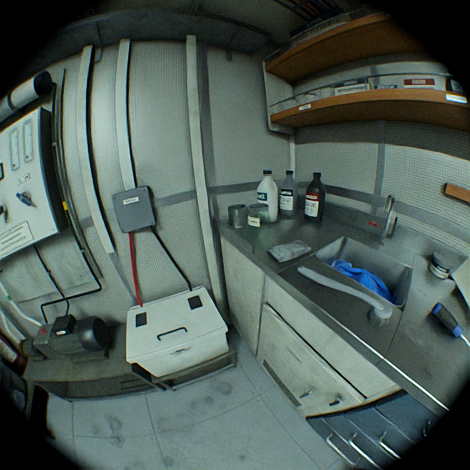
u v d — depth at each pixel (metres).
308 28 0.192
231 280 0.776
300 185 0.841
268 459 0.244
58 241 0.386
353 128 0.438
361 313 0.214
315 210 0.631
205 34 0.277
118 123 0.364
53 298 0.425
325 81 0.417
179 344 0.478
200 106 0.499
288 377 0.457
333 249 0.491
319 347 0.311
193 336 0.513
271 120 0.618
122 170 0.447
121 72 0.261
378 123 0.329
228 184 0.711
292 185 0.697
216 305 0.986
